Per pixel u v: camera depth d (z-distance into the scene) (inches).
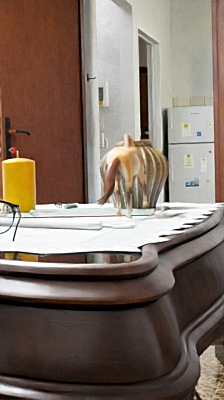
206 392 111.05
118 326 27.67
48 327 28.29
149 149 60.83
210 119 283.67
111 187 50.50
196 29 306.47
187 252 38.93
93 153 188.12
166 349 28.55
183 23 307.87
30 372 28.15
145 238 37.28
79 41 170.08
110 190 50.47
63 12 161.38
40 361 28.00
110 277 27.97
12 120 143.70
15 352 28.66
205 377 118.75
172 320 30.82
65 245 35.51
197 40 306.59
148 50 287.43
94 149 189.00
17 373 28.49
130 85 246.95
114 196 61.18
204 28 305.52
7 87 142.22
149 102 288.35
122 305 27.50
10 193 59.02
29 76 149.16
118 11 246.84
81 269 28.20
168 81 303.43
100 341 27.50
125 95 247.61
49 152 156.00
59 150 159.70
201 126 284.78
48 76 155.71
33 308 28.91
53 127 157.48
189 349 32.96
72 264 28.55
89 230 43.43
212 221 48.17
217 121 160.86
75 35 166.14
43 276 28.80
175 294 36.09
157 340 28.22
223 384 114.80
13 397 27.64
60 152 160.08
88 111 184.47
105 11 248.10
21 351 28.51
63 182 161.19
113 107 248.99
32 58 150.17
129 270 28.17
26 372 28.25
